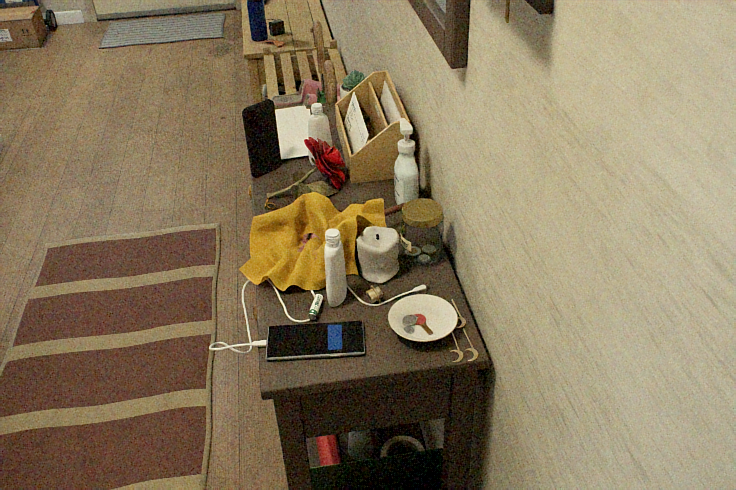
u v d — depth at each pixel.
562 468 0.842
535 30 0.759
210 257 2.612
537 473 0.943
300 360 1.080
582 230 0.700
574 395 0.775
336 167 1.537
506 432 1.072
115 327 2.331
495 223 0.996
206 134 3.407
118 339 2.285
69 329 2.331
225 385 2.116
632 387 0.632
